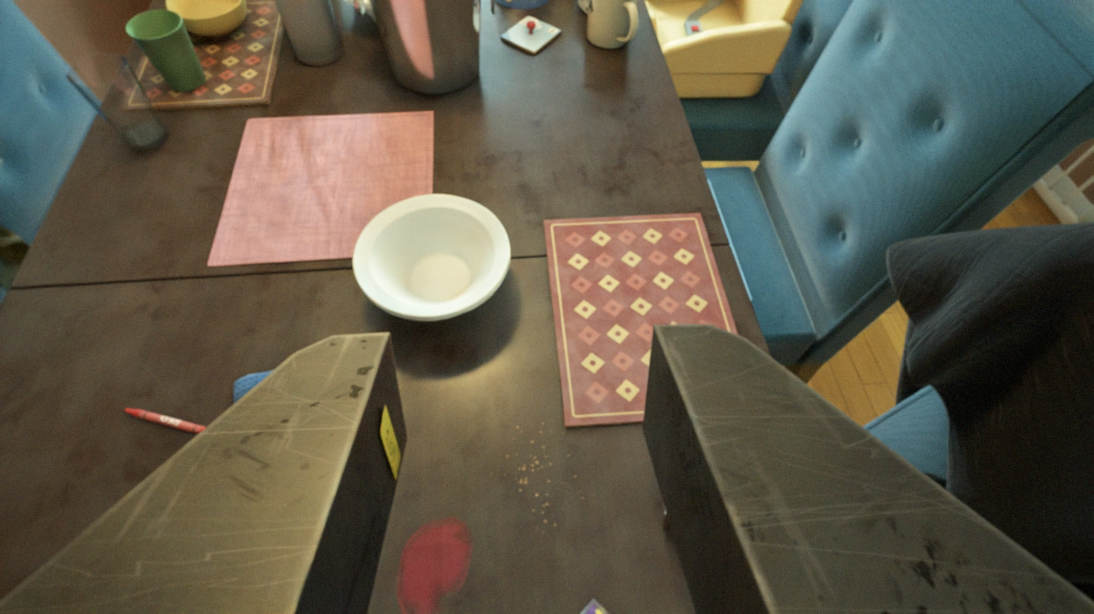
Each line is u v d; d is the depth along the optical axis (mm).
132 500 70
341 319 680
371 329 673
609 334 669
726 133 1332
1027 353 516
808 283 1063
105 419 607
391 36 834
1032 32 649
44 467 579
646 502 569
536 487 575
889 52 838
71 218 757
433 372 643
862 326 982
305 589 60
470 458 590
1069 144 649
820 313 1028
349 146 842
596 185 809
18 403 616
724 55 1235
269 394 86
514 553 541
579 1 1044
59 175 1145
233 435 79
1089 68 598
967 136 715
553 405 624
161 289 698
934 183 766
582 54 978
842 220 949
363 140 849
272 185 796
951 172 741
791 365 1169
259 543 64
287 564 61
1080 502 464
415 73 876
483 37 1000
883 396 1453
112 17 1920
